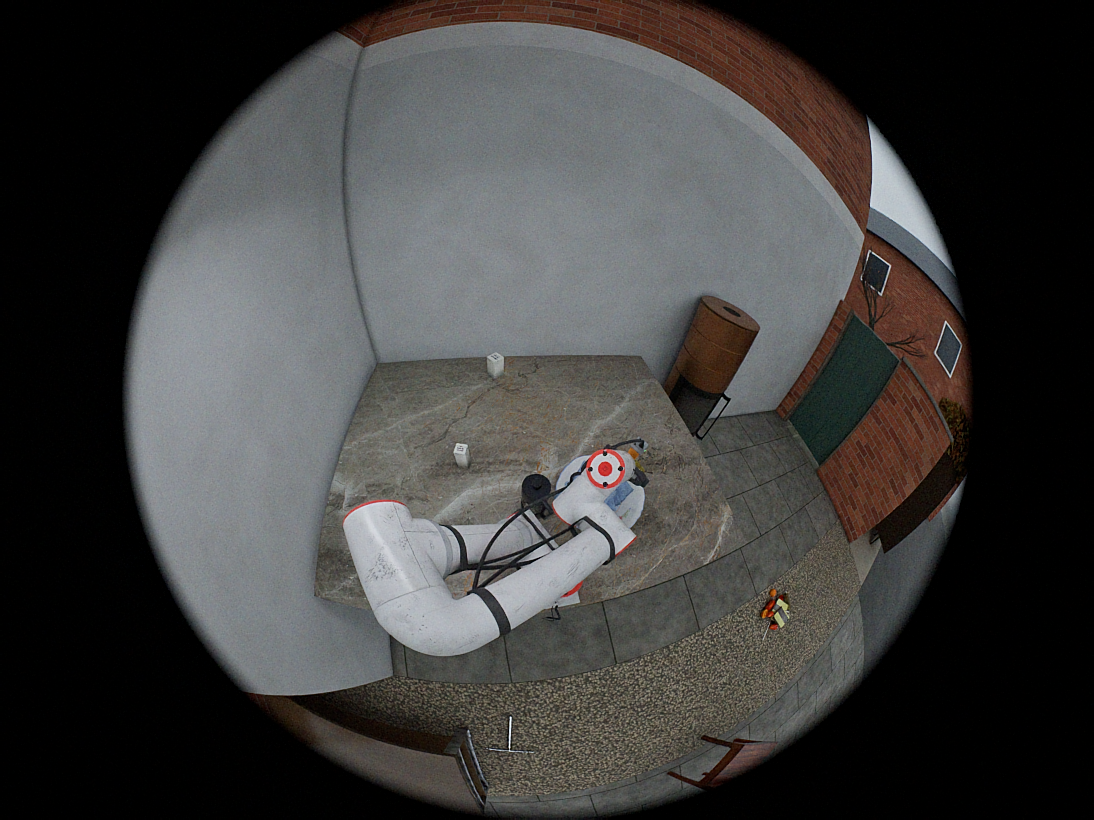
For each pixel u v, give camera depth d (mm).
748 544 1488
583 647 1032
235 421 357
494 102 610
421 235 1010
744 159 784
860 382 1441
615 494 888
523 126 723
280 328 559
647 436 1174
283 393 597
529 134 757
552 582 334
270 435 516
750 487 1890
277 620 261
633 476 629
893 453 886
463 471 953
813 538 1410
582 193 993
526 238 1125
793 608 969
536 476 783
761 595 1147
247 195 202
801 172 719
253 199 237
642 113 677
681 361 1580
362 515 277
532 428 1145
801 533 1479
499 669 891
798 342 1911
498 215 1023
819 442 2058
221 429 296
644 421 1242
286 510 529
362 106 422
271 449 513
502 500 889
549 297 1371
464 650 212
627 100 627
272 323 512
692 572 1374
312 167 435
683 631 1064
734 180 900
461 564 365
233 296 306
